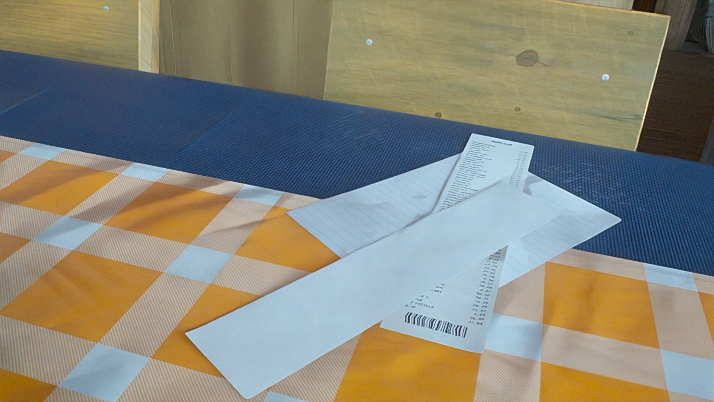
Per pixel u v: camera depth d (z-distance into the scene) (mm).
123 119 575
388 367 323
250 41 1628
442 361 329
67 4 825
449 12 708
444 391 311
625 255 428
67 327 333
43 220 421
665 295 389
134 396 296
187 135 553
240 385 305
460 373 322
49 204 439
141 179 478
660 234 455
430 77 737
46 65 683
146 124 568
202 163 508
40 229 411
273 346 330
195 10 1623
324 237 423
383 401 303
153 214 436
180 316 347
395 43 736
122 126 561
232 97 631
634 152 572
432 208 466
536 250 424
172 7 1636
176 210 442
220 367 314
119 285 367
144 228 420
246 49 1646
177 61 1712
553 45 688
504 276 396
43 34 848
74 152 510
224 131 564
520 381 319
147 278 374
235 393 301
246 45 1641
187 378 308
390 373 319
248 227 429
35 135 536
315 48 1587
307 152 537
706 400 314
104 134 545
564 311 370
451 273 394
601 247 435
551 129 716
